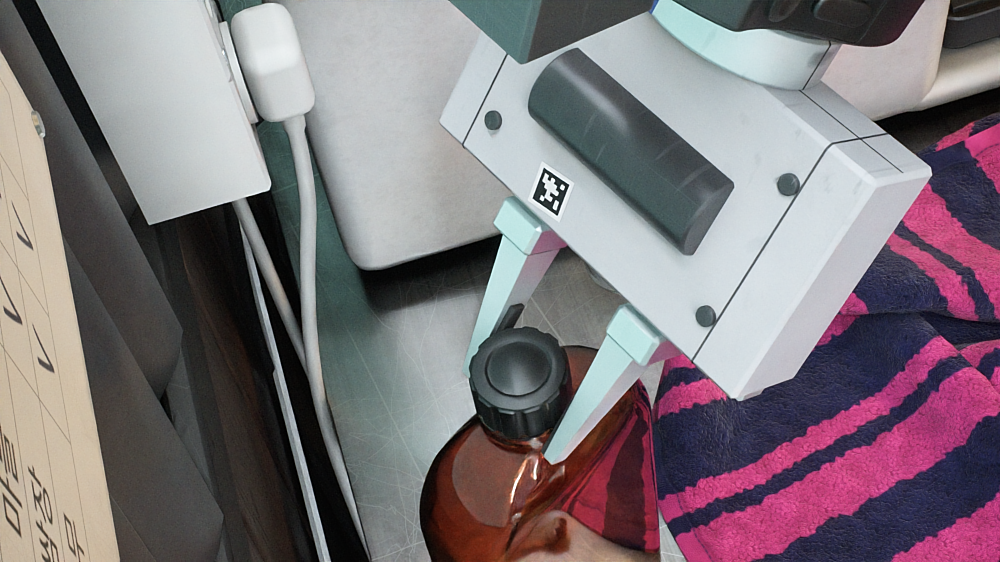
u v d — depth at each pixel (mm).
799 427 743
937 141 808
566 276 801
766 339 464
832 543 713
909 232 771
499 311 540
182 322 613
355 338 794
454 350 785
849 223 444
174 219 694
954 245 763
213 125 570
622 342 504
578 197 499
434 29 668
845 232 445
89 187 517
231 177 595
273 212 930
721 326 473
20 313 330
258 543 650
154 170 580
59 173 497
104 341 455
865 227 453
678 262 479
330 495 1022
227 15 910
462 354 783
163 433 504
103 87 542
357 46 663
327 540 982
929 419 732
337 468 825
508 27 370
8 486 281
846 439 738
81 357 377
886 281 737
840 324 766
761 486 729
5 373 303
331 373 785
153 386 586
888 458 731
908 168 453
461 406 769
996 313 740
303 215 670
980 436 716
